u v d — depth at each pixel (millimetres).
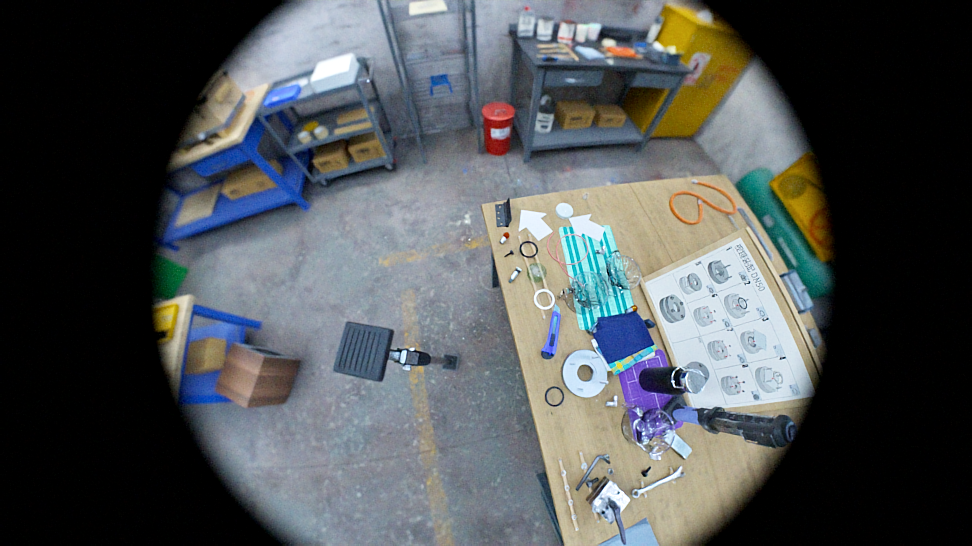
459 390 1330
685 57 1438
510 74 1835
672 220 853
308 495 1056
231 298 1516
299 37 1190
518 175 1978
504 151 2048
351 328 434
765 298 452
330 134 1560
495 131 1825
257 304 1504
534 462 1178
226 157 1194
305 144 1478
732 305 515
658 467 533
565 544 466
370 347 421
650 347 634
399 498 1088
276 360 1138
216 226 1791
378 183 1943
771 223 1445
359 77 1268
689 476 517
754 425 319
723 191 917
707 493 494
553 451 559
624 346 641
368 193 1900
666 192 910
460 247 1697
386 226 1767
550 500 878
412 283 1587
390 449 1190
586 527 481
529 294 729
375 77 1605
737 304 505
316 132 1536
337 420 1237
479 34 1497
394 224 1774
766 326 447
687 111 1945
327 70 1217
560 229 821
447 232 1746
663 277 675
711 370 546
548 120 1857
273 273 1604
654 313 686
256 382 1011
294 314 1484
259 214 1833
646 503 497
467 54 1593
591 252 787
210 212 1642
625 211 862
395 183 1940
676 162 2128
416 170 1999
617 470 535
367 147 1774
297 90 1246
